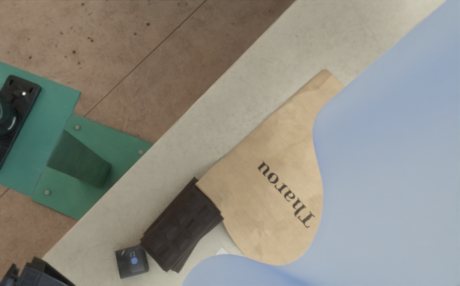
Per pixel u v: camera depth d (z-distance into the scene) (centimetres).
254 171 67.3
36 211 144.6
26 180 71.6
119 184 67.9
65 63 160.4
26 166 72.3
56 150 91.2
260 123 69.7
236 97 71.2
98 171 132.8
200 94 154.1
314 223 64.5
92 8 166.8
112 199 67.3
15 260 140.3
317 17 74.8
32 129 74.2
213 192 63.4
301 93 70.6
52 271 50.1
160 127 151.2
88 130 150.9
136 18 164.5
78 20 165.5
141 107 153.7
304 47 73.3
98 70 158.9
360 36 73.4
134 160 146.9
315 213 64.9
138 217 66.3
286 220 64.8
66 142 95.4
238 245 63.7
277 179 66.7
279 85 71.5
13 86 75.7
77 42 162.7
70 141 97.7
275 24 74.8
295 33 74.1
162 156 68.9
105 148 148.6
